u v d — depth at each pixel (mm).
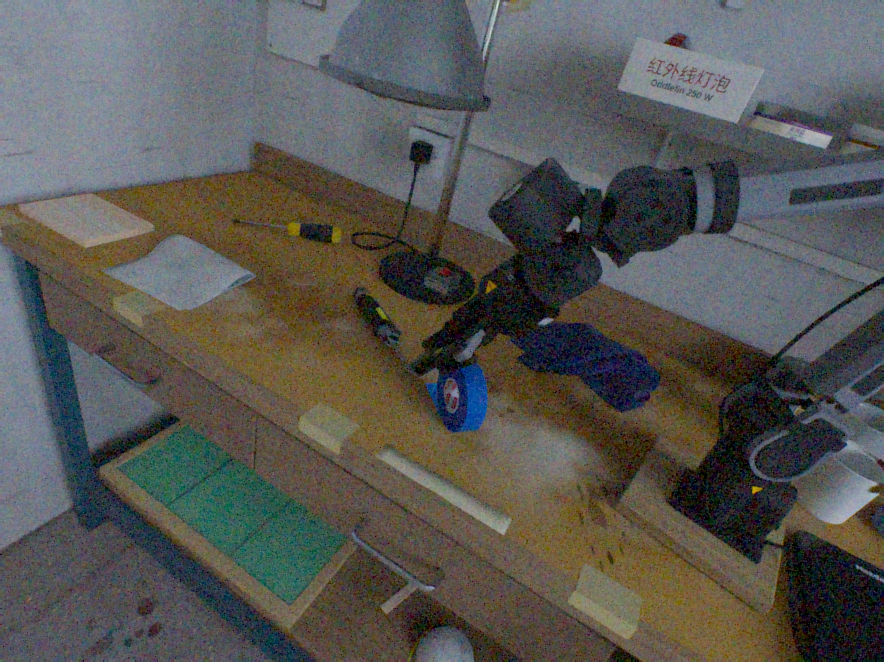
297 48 1073
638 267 914
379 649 965
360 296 776
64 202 839
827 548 550
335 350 681
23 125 819
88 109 895
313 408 575
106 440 1263
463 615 599
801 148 571
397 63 505
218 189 1081
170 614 1105
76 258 725
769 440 459
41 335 902
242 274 760
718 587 493
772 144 583
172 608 1116
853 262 743
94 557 1169
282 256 882
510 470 565
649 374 798
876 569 540
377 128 1069
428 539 577
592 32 811
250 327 681
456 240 1044
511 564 482
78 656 1000
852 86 684
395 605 1041
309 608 1000
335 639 962
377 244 1027
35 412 1059
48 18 786
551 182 399
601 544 505
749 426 487
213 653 1061
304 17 1037
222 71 1098
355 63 517
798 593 510
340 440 543
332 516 657
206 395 698
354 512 629
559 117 884
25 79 794
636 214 388
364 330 741
